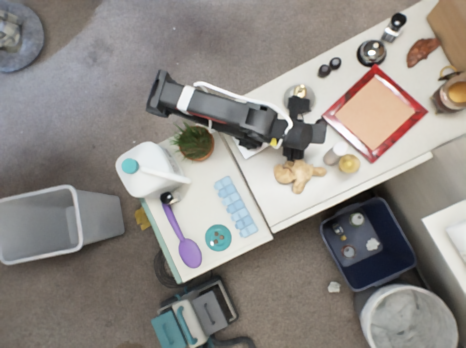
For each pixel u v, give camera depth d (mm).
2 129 2269
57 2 2285
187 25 2157
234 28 2116
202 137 1170
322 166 1084
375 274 1632
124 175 1059
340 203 1959
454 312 1613
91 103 2202
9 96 2280
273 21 2088
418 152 1050
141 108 2157
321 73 1076
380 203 1614
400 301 1859
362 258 1918
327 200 1075
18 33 2152
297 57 2053
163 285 2056
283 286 1966
